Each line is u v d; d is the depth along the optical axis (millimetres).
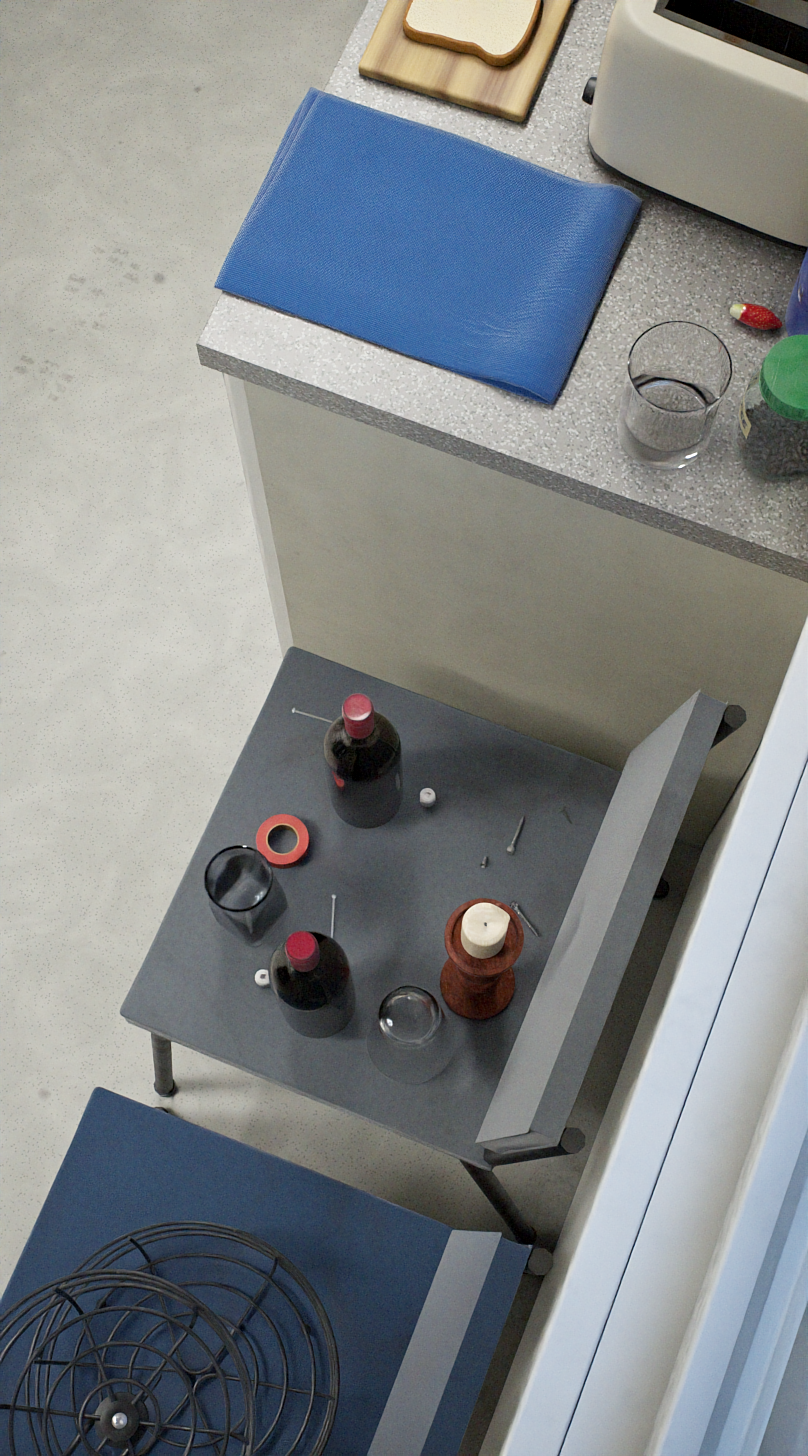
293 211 1650
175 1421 1757
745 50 1487
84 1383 1767
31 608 2519
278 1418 1746
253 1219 1815
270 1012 1878
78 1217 1815
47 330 2651
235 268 1633
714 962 1305
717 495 1574
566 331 1604
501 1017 1877
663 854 1595
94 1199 1820
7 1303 1790
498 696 2167
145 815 2429
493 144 1682
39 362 2635
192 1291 1794
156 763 2451
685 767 1618
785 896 1320
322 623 2168
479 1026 1874
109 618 2514
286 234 1643
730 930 1312
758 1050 1286
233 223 2707
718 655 1808
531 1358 1888
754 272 1642
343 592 2046
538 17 1708
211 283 2676
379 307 1623
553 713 2148
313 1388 1754
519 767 1959
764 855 1329
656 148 1599
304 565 2016
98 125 2758
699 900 2044
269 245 1639
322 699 1982
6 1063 2328
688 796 1611
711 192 1617
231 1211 1817
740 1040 1288
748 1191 1206
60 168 2735
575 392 1604
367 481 1748
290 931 1904
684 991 1299
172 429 2603
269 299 1626
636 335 1622
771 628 1704
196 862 1926
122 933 2380
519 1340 2227
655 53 1501
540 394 1591
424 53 1696
